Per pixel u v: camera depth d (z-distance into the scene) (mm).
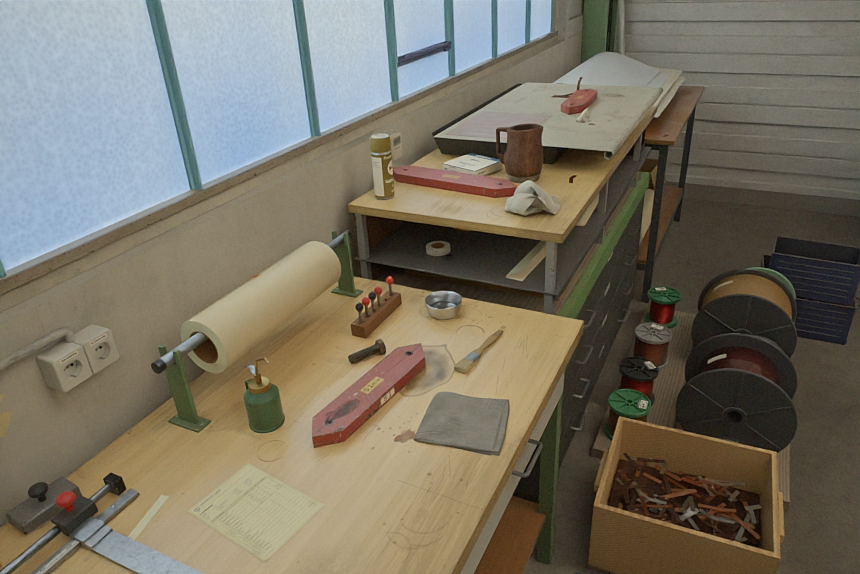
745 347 2426
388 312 1772
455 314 1749
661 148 3137
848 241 4091
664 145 3124
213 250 1625
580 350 2333
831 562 2041
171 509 1193
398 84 2410
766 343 2390
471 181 2080
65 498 1134
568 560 2096
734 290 2756
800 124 4344
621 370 2650
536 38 3797
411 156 2495
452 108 2757
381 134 2002
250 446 1335
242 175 1725
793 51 4180
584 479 2406
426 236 2256
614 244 2542
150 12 1424
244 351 1448
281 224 1851
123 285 1400
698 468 2205
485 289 2152
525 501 2043
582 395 2346
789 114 4347
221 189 1664
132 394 1471
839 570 2014
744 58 4321
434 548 1086
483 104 2830
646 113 2591
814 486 2321
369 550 1089
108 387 1409
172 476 1269
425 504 1173
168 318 1530
